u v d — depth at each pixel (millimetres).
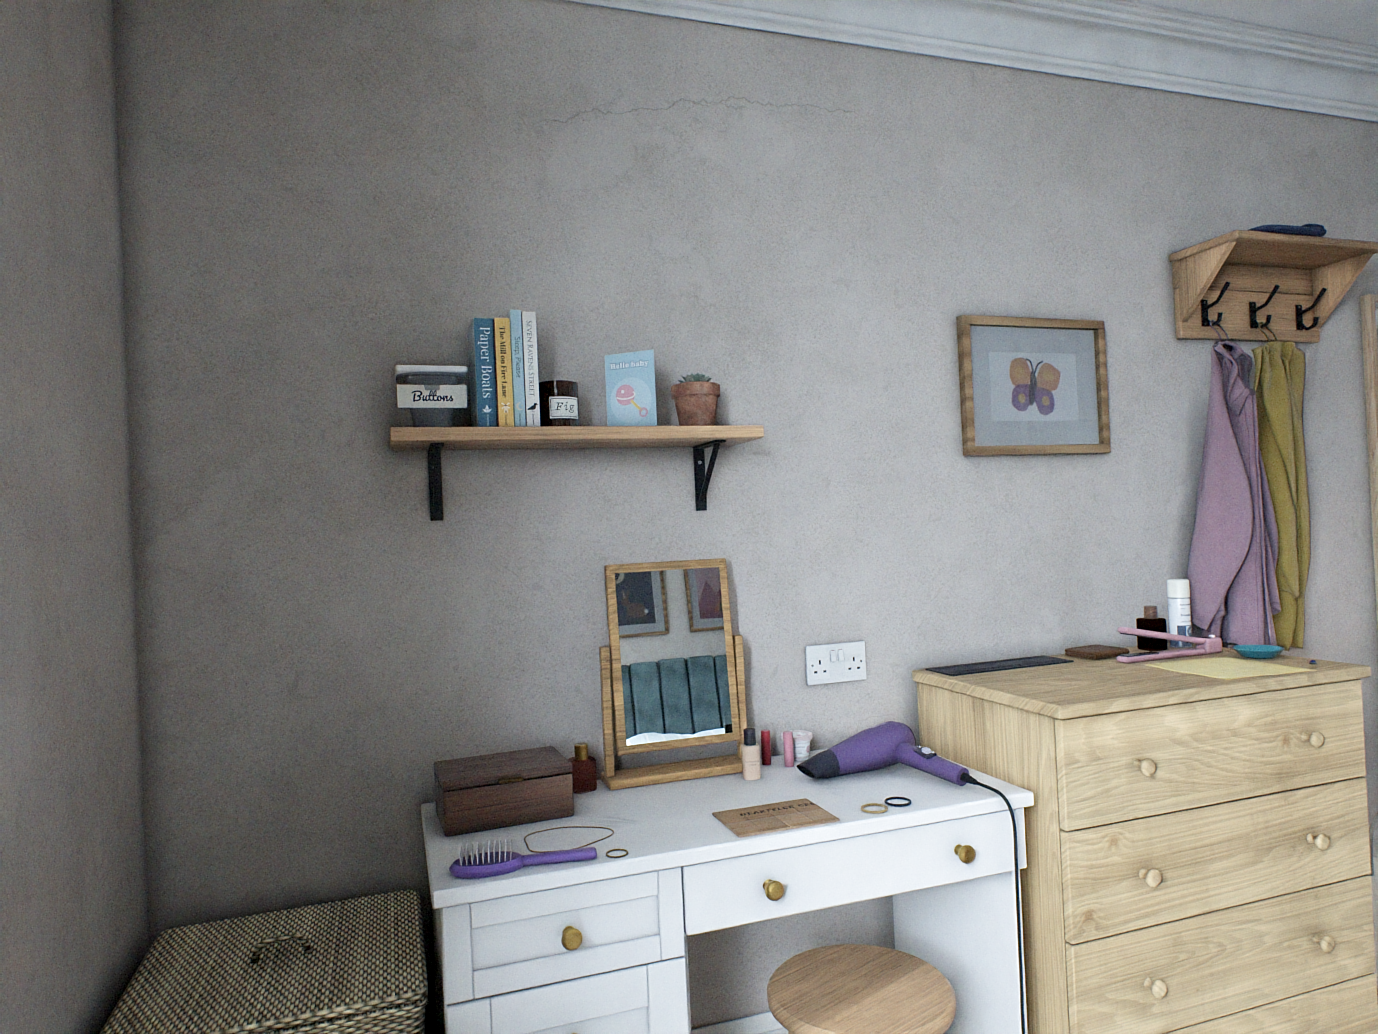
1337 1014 1788
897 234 2064
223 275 1611
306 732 1637
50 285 1212
